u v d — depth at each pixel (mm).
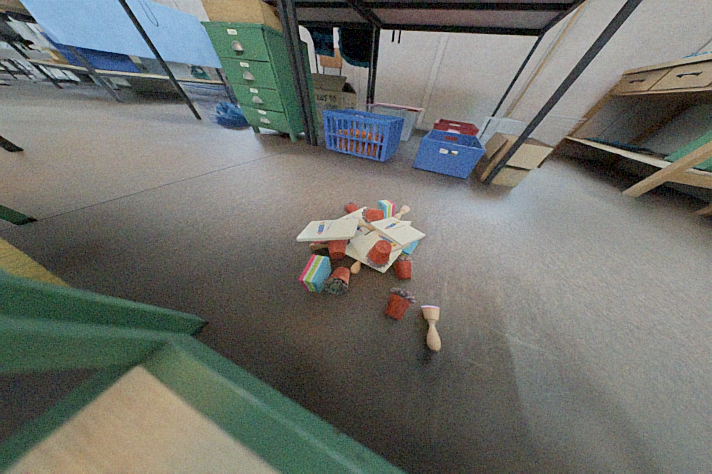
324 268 345
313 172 869
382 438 221
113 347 123
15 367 90
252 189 675
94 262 368
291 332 304
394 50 1961
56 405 121
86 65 1521
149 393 130
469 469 209
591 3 1344
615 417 261
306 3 1217
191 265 387
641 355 336
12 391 220
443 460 213
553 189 1049
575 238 642
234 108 1352
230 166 821
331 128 1070
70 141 854
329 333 309
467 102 2055
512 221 692
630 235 704
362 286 390
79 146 819
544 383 285
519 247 564
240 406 129
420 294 390
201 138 1109
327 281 332
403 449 216
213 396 132
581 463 222
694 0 1201
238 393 135
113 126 1113
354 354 288
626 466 224
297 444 119
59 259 365
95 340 113
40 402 215
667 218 882
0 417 203
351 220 416
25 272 337
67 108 1346
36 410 210
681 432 255
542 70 1671
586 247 604
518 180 954
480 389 270
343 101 1643
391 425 231
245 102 1162
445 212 692
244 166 838
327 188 748
